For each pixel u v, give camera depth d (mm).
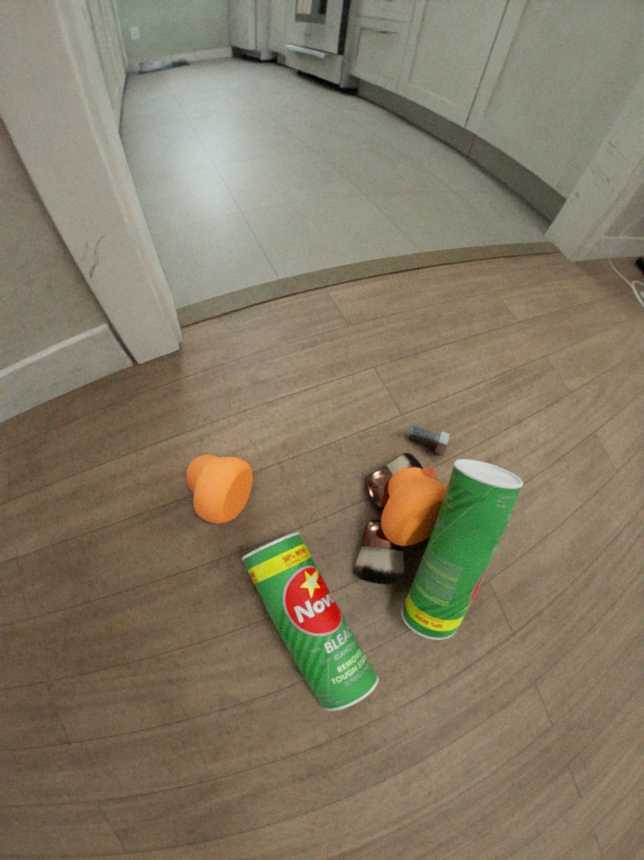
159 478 376
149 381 430
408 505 304
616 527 393
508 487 242
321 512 378
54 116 142
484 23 516
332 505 383
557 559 369
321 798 231
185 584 328
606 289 666
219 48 1831
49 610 288
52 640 273
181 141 814
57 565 313
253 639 311
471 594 269
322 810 223
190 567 337
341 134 892
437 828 211
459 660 312
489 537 252
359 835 208
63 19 89
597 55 355
